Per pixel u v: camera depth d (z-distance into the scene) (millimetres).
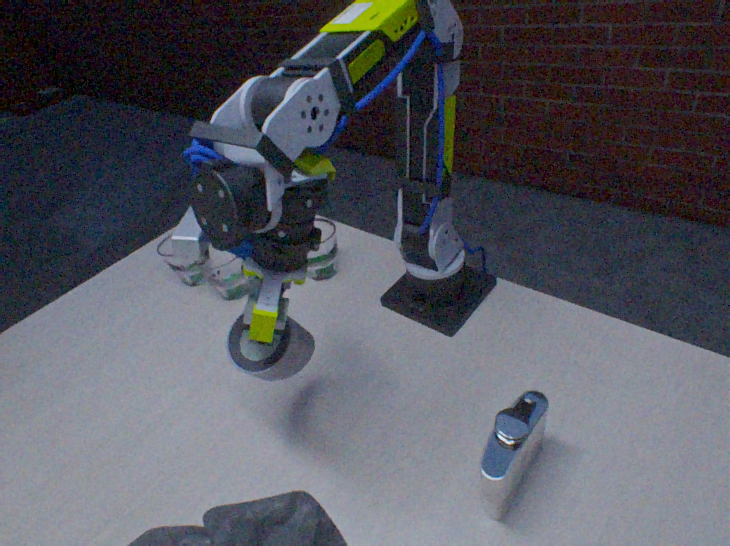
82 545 542
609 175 1986
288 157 368
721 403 533
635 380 576
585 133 1948
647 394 558
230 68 3374
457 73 565
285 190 395
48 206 3234
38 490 611
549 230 1996
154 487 583
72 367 788
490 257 1929
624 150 1884
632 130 1819
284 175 370
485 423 568
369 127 2782
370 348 698
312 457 575
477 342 669
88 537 548
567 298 1672
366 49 415
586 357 615
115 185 3307
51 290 2364
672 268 1691
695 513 453
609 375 588
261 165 373
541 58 1887
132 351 792
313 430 605
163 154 3622
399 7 434
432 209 599
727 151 1652
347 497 529
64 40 5170
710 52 1521
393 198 2449
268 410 643
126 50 4307
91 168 3677
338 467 559
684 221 1880
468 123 2302
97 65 4969
